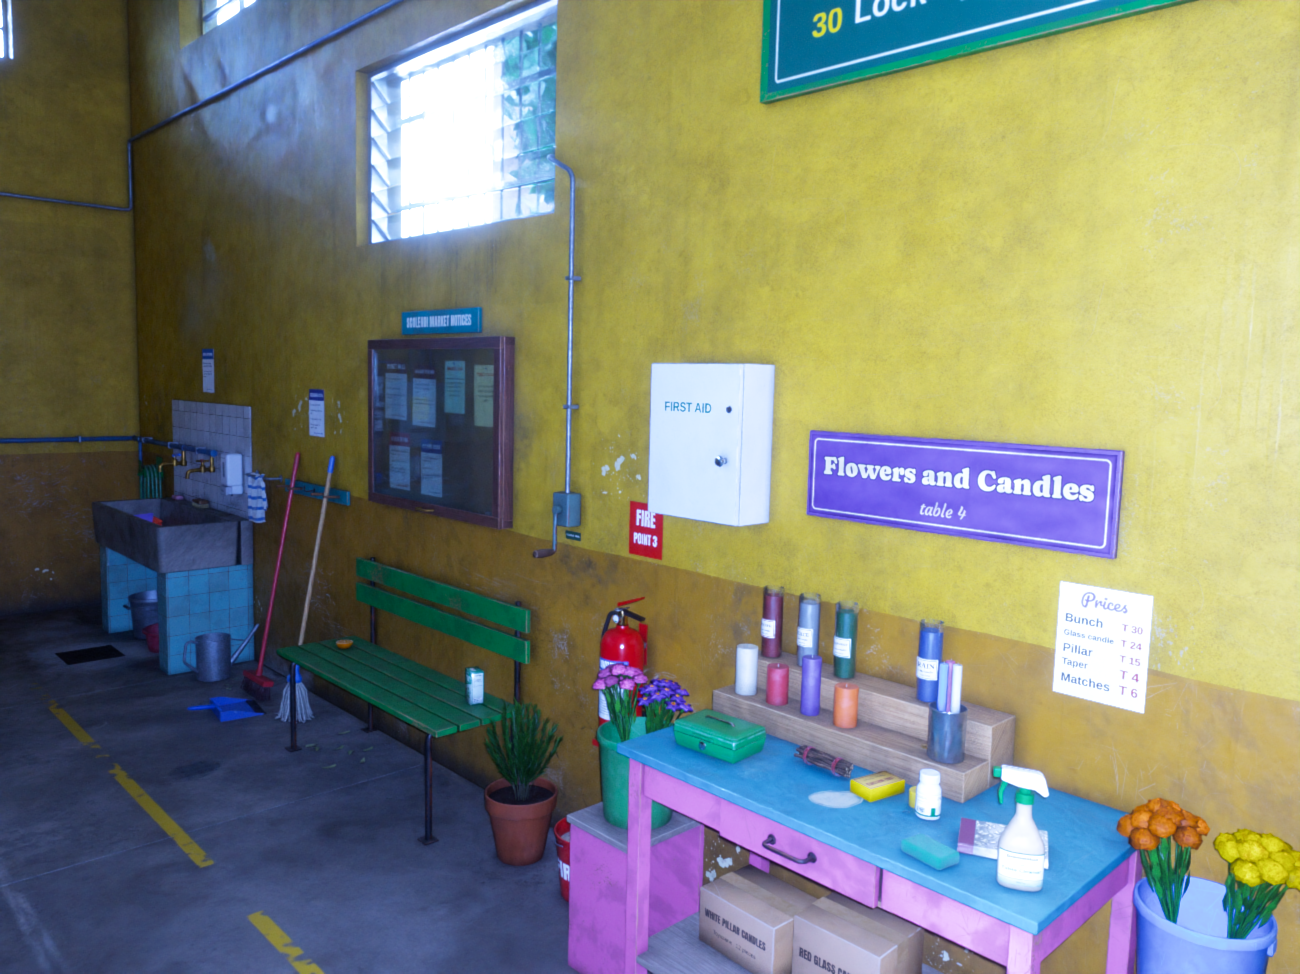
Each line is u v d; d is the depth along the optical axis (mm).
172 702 4972
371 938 2938
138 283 6916
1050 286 2212
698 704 3098
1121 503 2125
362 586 4600
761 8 2765
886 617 2575
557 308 3506
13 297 6462
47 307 6602
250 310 5504
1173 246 2022
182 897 3139
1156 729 2098
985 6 2256
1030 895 1783
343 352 4717
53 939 2892
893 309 2509
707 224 2959
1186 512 2032
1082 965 2244
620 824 2700
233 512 5829
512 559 3792
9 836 3516
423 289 4157
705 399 2801
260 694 4999
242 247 5538
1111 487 2123
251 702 4989
